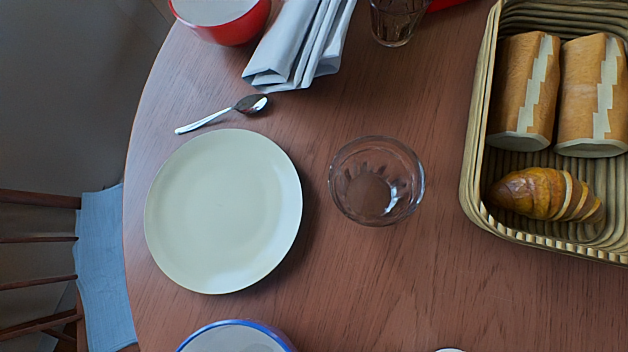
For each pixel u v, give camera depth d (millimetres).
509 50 291
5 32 639
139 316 316
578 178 285
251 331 274
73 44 776
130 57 949
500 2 279
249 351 283
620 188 262
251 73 314
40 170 785
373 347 277
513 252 283
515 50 287
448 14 365
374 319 284
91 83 851
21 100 701
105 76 886
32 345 994
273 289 304
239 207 328
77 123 844
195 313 309
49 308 1015
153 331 310
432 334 274
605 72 265
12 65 666
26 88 704
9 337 499
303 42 302
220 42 345
